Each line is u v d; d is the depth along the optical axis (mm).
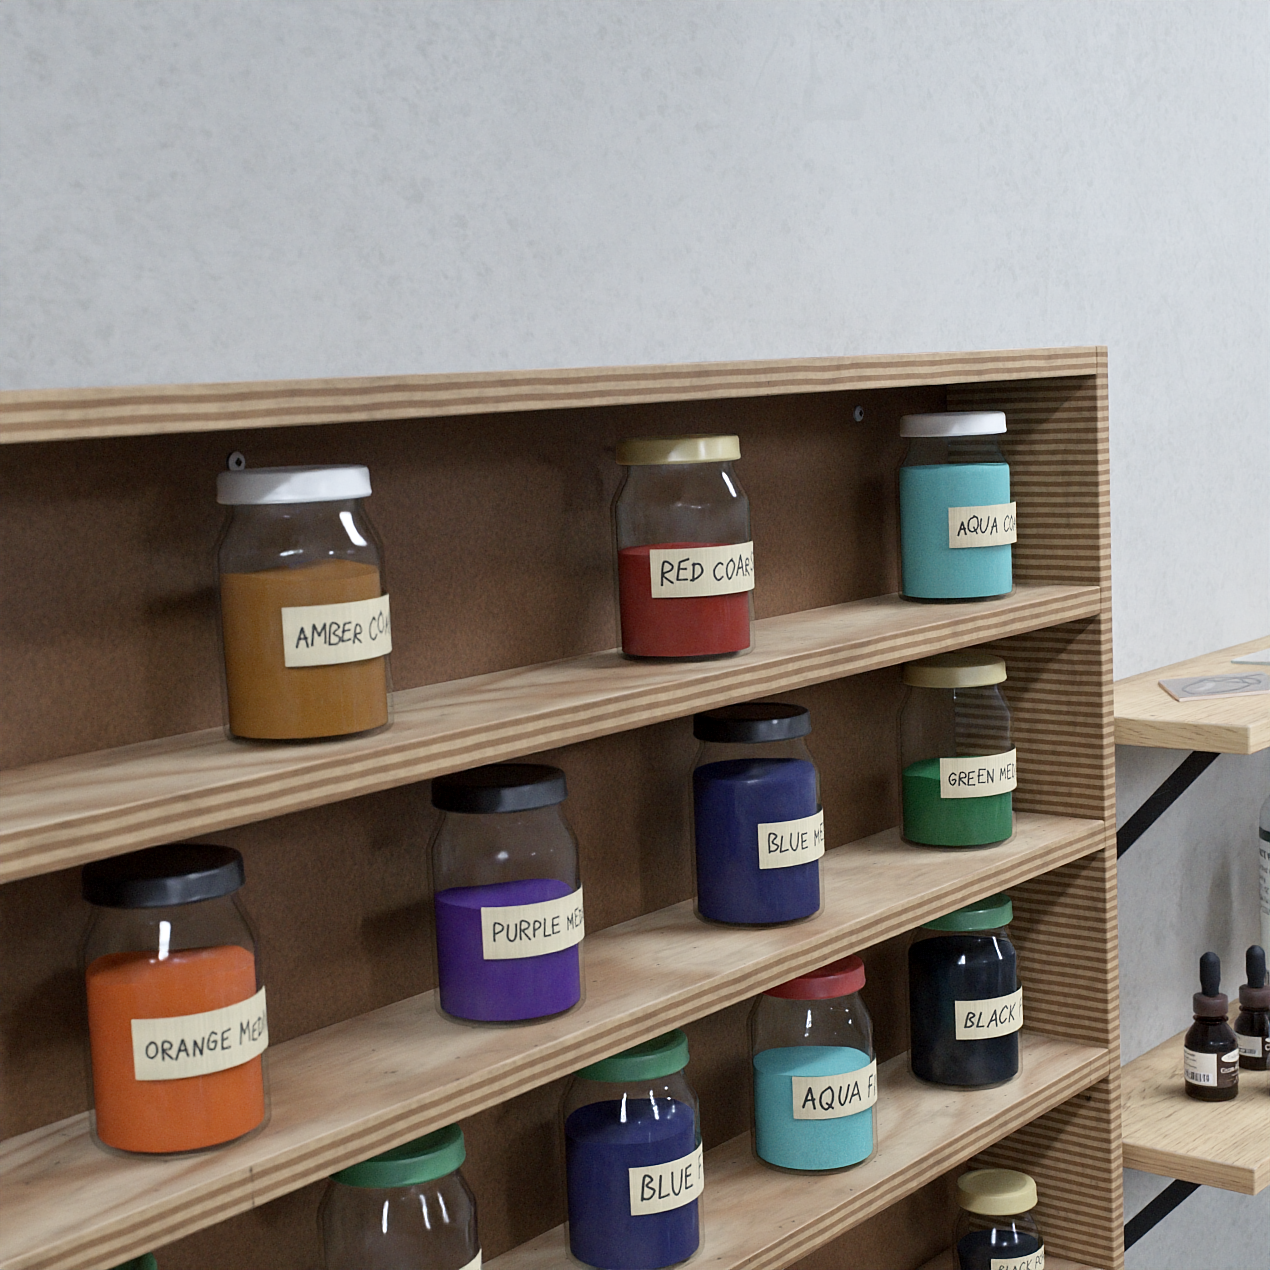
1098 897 1381
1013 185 1472
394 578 1028
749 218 1242
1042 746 1393
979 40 1429
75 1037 898
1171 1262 1743
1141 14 1605
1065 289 1535
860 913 1167
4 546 860
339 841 1008
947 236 1409
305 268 984
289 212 975
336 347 1001
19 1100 878
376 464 1015
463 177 1060
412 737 895
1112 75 1574
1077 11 1530
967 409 1396
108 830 773
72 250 886
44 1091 887
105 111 896
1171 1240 1742
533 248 1102
